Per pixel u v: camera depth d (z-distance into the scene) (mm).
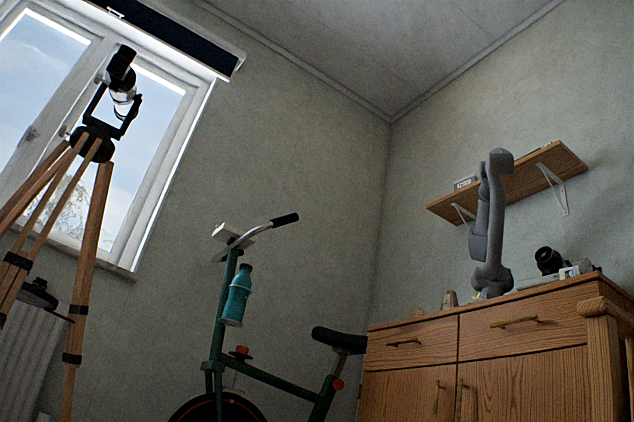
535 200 1643
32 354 1279
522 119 1892
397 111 2923
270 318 1927
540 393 869
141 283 1663
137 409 1476
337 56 2610
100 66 2078
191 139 2033
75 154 1022
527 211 1656
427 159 2414
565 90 1729
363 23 2373
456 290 1803
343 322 2142
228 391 1389
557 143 1402
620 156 1381
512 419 895
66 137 1865
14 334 1264
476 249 1445
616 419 586
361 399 1359
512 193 1681
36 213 872
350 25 2400
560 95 1743
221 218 1975
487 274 1241
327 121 2616
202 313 1760
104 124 1160
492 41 2306
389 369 1322
